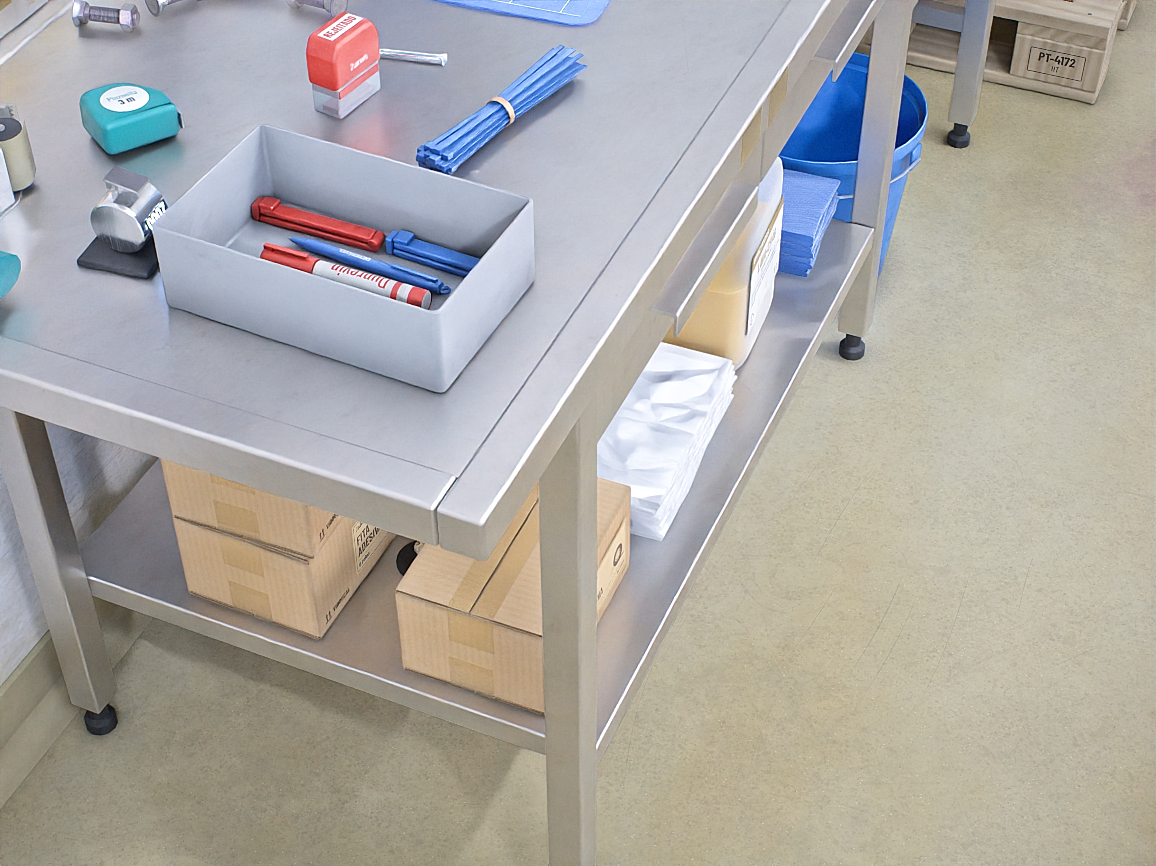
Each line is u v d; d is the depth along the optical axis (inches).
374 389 52.44
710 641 86.60
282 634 75.04
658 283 57.23
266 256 55.70
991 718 83.18
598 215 58.43
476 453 50.29
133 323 54.65
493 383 52.59
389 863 77.78
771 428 84.61
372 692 74.16
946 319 103.77
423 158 59.50
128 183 55.57
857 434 96.91
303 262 55.36
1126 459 95.40
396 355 51.97
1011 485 94.06
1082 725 82.86
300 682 84.95
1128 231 109.64
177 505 72.55
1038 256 107.93
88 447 81.24
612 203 58.89
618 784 80.67
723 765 81.38
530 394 52.00
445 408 51.83
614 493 74.14
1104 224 110.16
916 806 79.72
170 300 54.93
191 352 53.67
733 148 61.05
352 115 62.67
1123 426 97.23
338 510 50.50
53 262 56.83
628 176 59.97
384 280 54.69
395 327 51.25
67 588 76.13
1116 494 93.54
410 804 79.97
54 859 78.03
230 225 57.10
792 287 91.31
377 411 51.76
